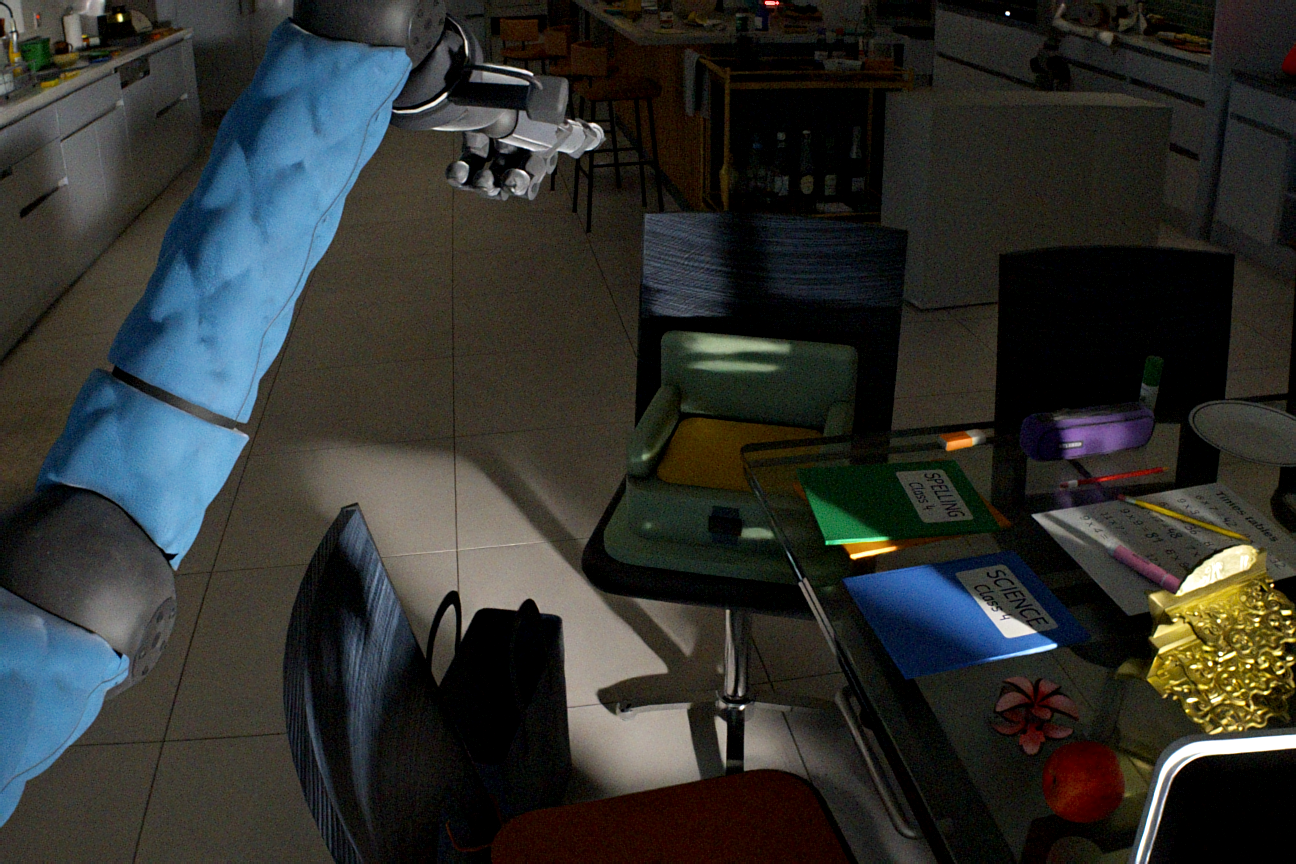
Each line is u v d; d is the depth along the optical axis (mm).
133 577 398
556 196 5470
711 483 1642
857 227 1808
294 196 438
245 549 2532
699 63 4013
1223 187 4745
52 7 5322
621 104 6837
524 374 3451
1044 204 3916
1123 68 5263
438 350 3641
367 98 452
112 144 4911
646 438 1654
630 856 1109
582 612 2321
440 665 2155
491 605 2342
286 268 446
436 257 4580
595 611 2324
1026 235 3949
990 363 3520
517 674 1830
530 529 2622
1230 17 4427
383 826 837
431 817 1006
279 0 7628
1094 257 1721
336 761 763
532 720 1589
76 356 3679
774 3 4459
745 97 4340
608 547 1671
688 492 1634
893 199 4004
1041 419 1322
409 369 3500
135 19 6050
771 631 2256
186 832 1712
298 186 438
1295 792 632
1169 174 5013
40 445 3022
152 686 2060
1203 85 4620
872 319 1833
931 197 3762
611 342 3684
